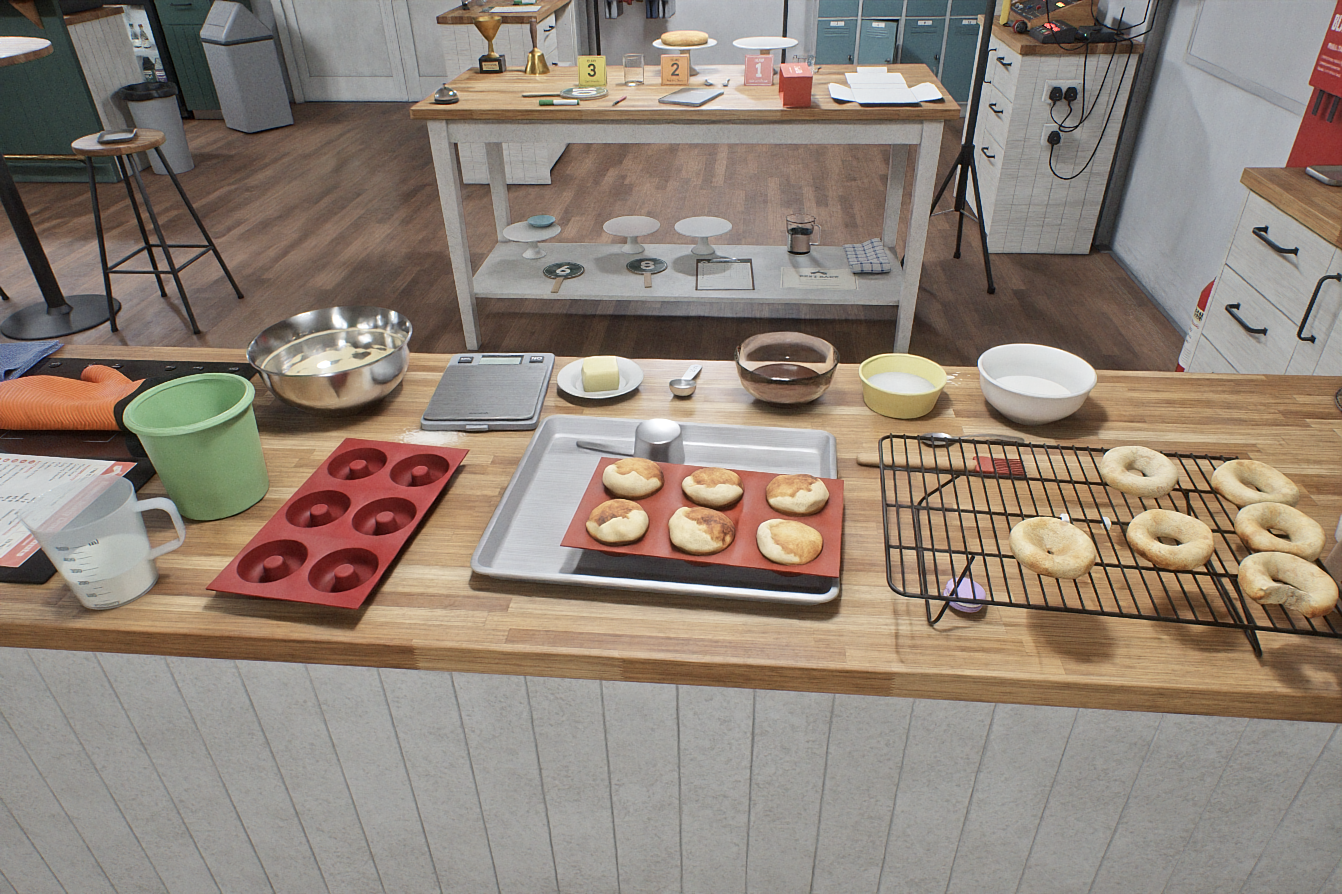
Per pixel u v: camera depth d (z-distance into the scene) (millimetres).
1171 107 3660
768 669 868
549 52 5162
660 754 973
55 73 5169
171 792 1100
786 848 1047
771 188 5142
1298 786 907
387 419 1269
